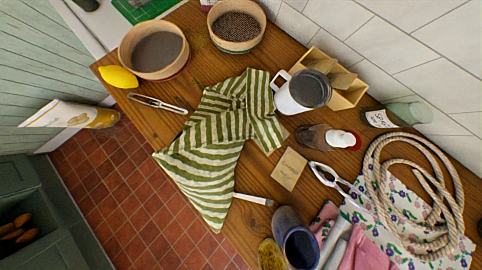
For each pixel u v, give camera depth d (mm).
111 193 1011
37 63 677
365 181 278
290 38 394
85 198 996
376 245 256
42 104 814
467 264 252
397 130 325
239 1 381
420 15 197
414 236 262
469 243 262
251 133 296
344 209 271
